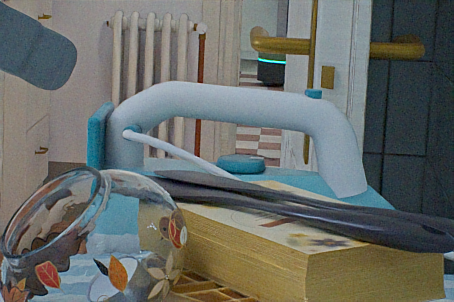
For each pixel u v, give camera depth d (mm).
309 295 752
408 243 750
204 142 5080
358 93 1180
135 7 5017
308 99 1055
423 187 2140
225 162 1061
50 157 5139
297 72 1610
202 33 4862
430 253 803
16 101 4404
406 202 2138
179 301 790
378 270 780
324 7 1182
